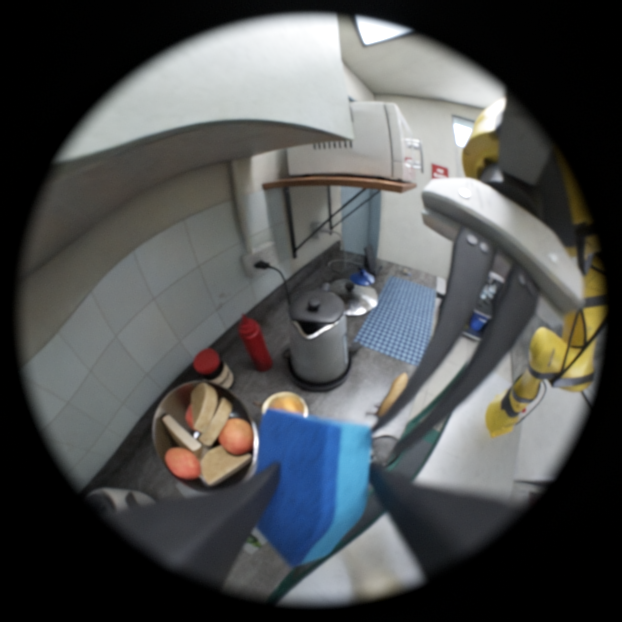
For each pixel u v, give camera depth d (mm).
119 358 272
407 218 1647
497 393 388
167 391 419
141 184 161
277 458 74
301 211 729
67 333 107
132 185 129
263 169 488
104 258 194
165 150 92
